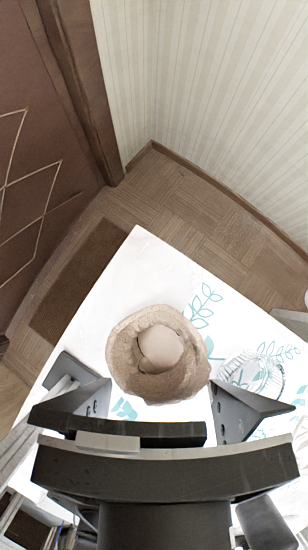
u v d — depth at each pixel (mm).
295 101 383
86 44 271
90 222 1022
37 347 987
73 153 636
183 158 989
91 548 126
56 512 233
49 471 55
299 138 491
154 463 64
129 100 604
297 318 782
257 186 847
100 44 307
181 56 436
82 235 1018
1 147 369
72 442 69
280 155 609
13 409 739
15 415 715
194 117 693
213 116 635
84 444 65
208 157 881
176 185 1043
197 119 695
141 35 354
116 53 370
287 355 275
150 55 462
